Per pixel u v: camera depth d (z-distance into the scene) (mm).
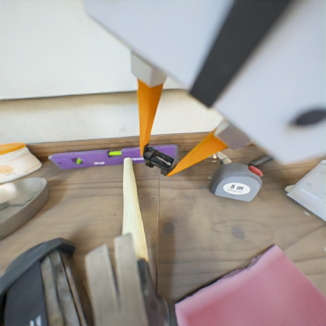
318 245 113
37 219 157
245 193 153
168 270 103
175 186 208
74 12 155
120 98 259
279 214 147
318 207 138
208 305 82
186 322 76
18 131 291
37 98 246
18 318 63
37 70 193
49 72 196
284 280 91
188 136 317
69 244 110
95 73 202
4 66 185
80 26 164
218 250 115
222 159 210
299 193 156
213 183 172
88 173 261
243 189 149
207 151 72
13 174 245
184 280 97
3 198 185
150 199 182
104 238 131
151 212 160
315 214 144
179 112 291
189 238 127
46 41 171
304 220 138
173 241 125
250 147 354
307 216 142
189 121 309
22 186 199
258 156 297
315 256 106
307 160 267
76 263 110
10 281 76
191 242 123
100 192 202
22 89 208
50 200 189
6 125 278
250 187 143
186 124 314
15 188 194
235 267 102
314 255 106
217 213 154
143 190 202
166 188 204
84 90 218
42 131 296
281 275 94
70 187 218
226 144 58
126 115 286
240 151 331
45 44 173
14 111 259
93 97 254
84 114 276
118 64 196
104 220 152
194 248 118
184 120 306
